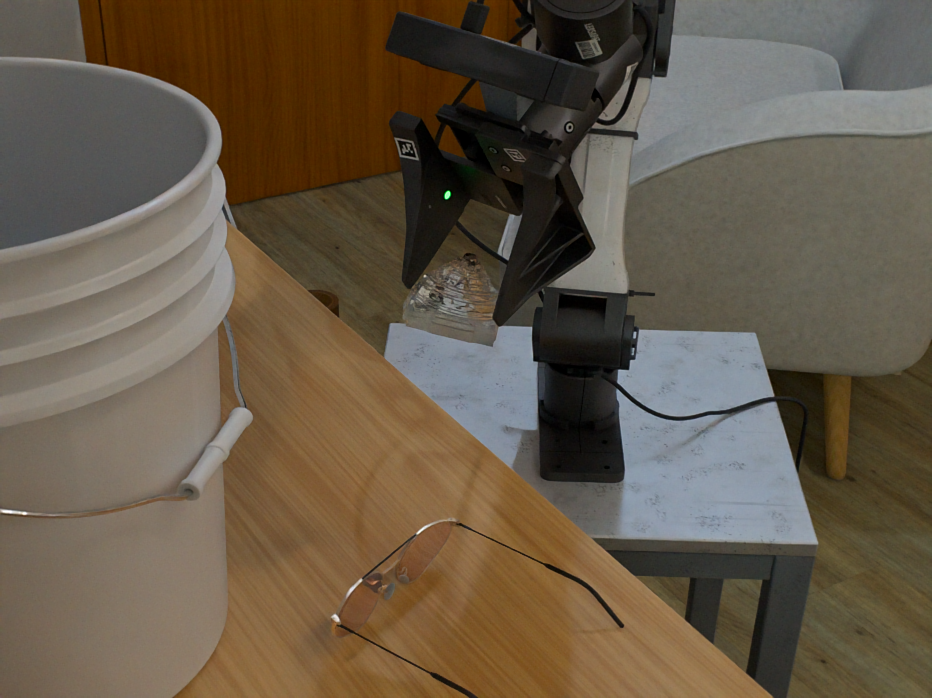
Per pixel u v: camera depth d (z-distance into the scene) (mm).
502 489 1086
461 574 996
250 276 1391
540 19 841
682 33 3011
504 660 921
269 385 1214
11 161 913
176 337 749
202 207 757
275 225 3145
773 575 1158
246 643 932
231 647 929
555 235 884
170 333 749
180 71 2996
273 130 3179
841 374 2191
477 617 957
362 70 3219
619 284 1180
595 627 950
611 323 1181
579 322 1186
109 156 895
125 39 2900
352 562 1007
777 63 2792
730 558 1151
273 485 1087
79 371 708
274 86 3126
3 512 701
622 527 1152
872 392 2558
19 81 885
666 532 1147
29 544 748
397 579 969
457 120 863
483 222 3171
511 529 1042
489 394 1328
